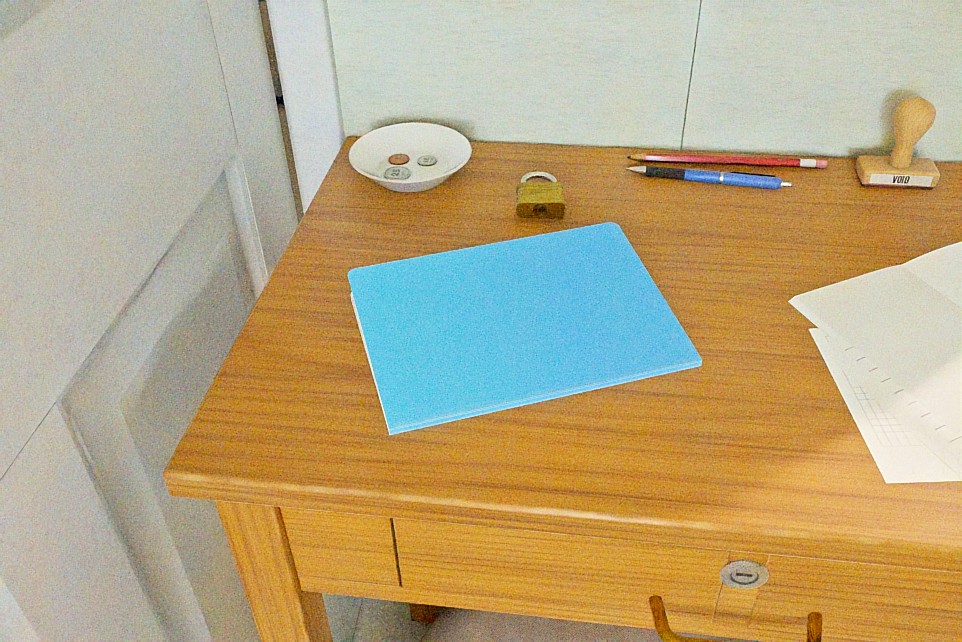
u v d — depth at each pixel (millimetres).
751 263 661
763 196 737
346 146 825
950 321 596
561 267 630
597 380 556
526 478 501
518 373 559
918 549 461
